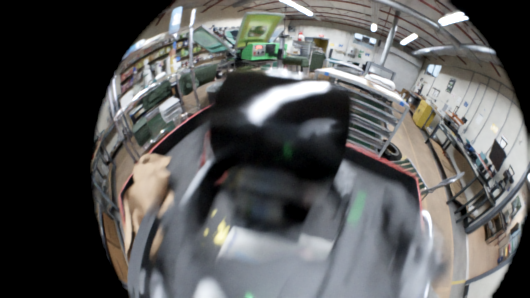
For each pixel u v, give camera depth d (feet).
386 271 0.575
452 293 1.664
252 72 0.198
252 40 4.334
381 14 6.082
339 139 0.207
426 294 0.388
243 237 0.600
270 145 0.202
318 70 3.039
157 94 3.192
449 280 2.191
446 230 3.831
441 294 1.871
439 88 9.386
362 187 0.217
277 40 15.513
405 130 9.305
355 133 4.155
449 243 3.385
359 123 3.861
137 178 0.411
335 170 0.226
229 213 0.664
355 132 4.162
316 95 0.201
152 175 0.484
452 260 2.804
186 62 6.429
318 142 0.205
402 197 0.207
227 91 0.176
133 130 1.115
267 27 3.733
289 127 0.195
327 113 0.200
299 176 0.234
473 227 3.237
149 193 0.401
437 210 4.517
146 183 0.395
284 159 0.214
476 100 3.648
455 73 5.649
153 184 0.445
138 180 0.411
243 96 0.180
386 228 0.224
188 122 0.932
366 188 0.215
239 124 0.186
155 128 2.336
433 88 10.579
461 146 4.421
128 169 2.524
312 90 0.203
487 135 3.045
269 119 0.190
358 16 9.086
